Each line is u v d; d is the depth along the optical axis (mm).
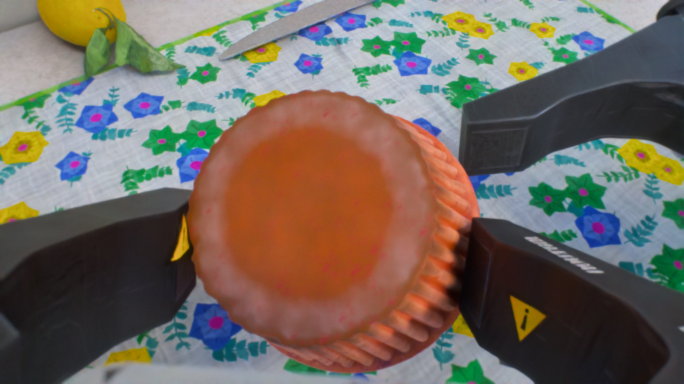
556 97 152
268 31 318
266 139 112
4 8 315
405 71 310
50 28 295
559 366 94
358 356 121
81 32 288
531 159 166
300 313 102
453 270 129
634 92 156
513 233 115
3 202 243
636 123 166
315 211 106
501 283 108
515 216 250
